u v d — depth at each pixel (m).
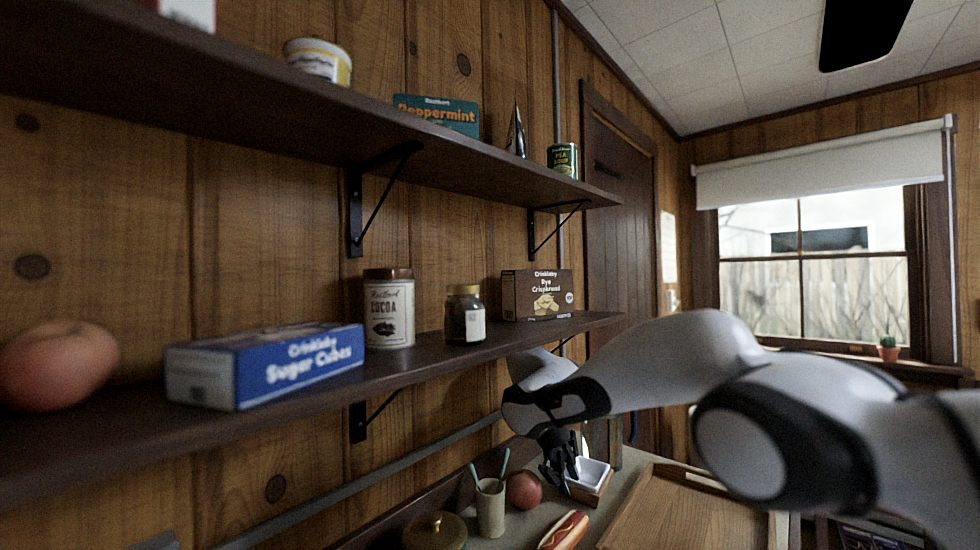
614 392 0.467
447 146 0.495
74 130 0.370
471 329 0.549
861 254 1.793
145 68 0.298
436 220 0.741
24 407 0.290
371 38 0.636
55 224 0.359
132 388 0.373
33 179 0.349
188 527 0.431
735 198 2.078
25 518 0.341
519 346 0.586
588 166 1.260
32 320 0.347
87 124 0.377
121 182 0.395
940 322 1.584
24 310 0.343
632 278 1.631
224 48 0.289
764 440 0.268
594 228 1.287
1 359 0.285
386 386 0.396
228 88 0.333
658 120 1.955
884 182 1.675
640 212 1.737
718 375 0.365
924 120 1.608
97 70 0.300
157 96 0.344
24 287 0.344
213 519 0.453
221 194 0.464
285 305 0.519
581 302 1.232
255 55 0.306
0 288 0.333
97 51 0.275
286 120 0.403
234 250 0.473
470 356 0.498
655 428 1.840
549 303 0.849
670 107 1.875
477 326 0.555
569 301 0.883
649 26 1.249
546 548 0.605
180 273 0.431
